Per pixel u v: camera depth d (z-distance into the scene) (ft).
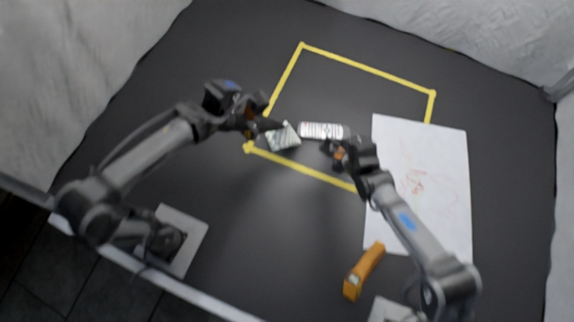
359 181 2.271
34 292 4.845
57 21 2.435
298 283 2.773
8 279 4.897
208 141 3.315
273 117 3.454
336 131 3.324
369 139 2.352
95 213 1.505
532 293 2.741
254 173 3.185
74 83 2.892
